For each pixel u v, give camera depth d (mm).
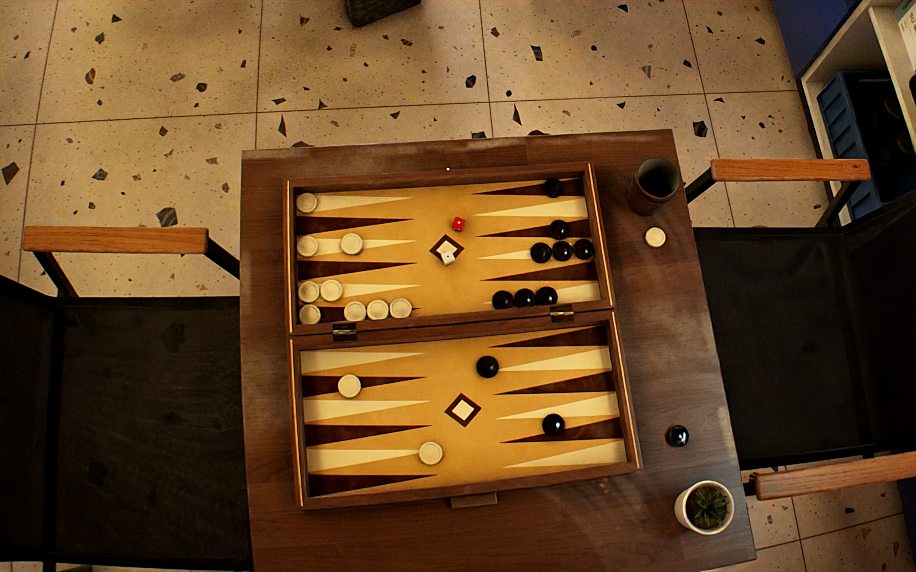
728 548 1065
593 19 2316
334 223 1141
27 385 1175
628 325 1181
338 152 1197
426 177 1178
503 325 1108
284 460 990
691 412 1143
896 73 1840
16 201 1716
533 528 1025
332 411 1027
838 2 2001
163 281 1734
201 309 1321
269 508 958
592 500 1058
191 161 1874
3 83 1830
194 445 1225
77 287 1674
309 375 1041
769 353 1536
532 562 1004
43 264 1192
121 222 1766
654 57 2305
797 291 1612
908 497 1757
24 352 1183
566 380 1118
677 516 1059
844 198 1614
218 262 1250
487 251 1175
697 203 2133
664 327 1191
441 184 1201
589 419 1101
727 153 2220
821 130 2178
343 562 950
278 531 947
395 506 998
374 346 1079
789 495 1208
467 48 2185
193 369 1278
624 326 1179
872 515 1858
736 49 2382
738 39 2400
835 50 2096
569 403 1105
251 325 1057
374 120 2034
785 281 1613
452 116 2087
